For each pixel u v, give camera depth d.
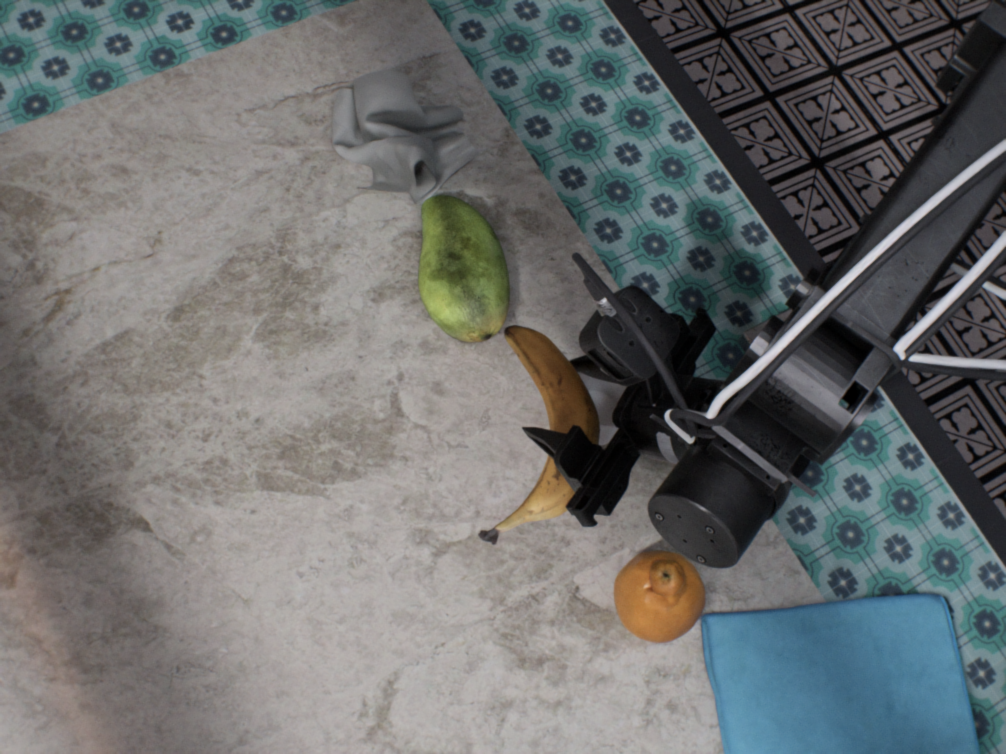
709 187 1.228
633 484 1.091
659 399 0.840
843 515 1.111
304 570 1.020
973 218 0.734
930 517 1.123
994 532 1.130
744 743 1.000
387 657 1.002
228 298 1.105
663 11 2.382
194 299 1.100
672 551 1.072
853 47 2.418
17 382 1.047
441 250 1.096
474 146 1.204
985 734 1.050
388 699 0.989
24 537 0.997
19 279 1.083
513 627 1.027
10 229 1.101
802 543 1.095
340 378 1.091
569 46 1.272
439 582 1.033
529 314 1.142
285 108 1.191
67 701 0.952
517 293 1.148
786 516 1.103
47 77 1.171
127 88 1.175
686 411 0.763
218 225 1.132
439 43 1.247
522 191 1.192
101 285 1.093
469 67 1.240
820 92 2.361
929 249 0.733
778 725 1.010
